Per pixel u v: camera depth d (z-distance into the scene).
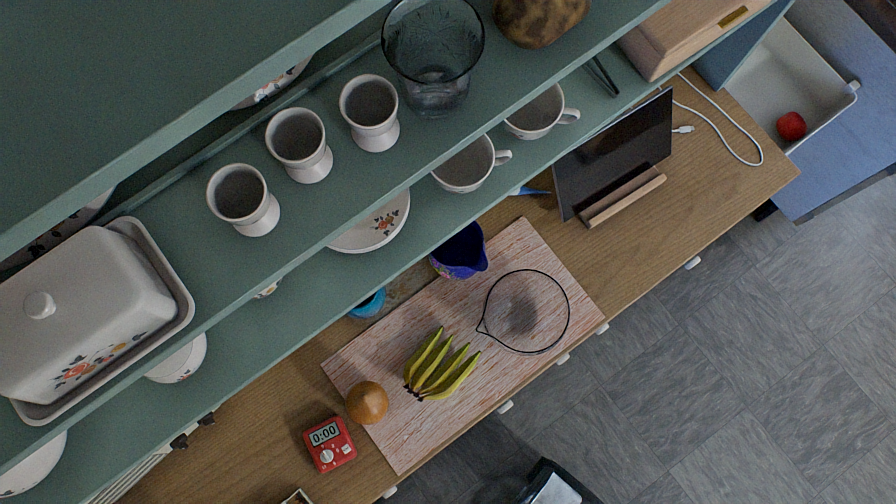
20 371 0.536
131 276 0.553
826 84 1.588
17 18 0.352
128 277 0.552
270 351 0.905
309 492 1.221
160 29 0.350
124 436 0.884
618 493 2.071
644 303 2.191
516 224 1.317
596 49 0.669
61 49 0.348
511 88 0.654
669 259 1.301
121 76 0.345
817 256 2.216
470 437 2.111
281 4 0.352
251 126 0.643
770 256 2.218
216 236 0.627
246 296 0.620
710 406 2.121
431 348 1.250
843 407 2.116
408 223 0.939
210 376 0.899
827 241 2.226
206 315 0.612
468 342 1.224
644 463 2.088
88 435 0.885
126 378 0.602
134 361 0.589
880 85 1.505
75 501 0.868
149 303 0.559
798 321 2.173
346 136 0.646
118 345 0.575
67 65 0.346
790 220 2.084
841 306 2.181
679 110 1.365
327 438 1.218
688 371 2.144
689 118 1.361
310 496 1.219
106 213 0.627
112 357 0.588
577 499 1.800
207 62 0.346
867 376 2.134
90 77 0.345
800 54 1.599
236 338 0.909
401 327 1.278
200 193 0.636
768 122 1.634
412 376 1.259
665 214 1.320
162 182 0.630
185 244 0.626
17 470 0.781
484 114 0.649
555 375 2.147
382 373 1.261
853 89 1.533
